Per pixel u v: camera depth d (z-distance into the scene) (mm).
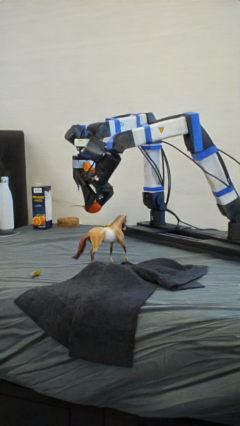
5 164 2443
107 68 2423
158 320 1179
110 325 1211
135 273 1392
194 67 2255
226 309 1171
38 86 2588
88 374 1235
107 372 1209
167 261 1519
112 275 1363
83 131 1733
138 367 1179
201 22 2217
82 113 2508
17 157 2511
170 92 2314
